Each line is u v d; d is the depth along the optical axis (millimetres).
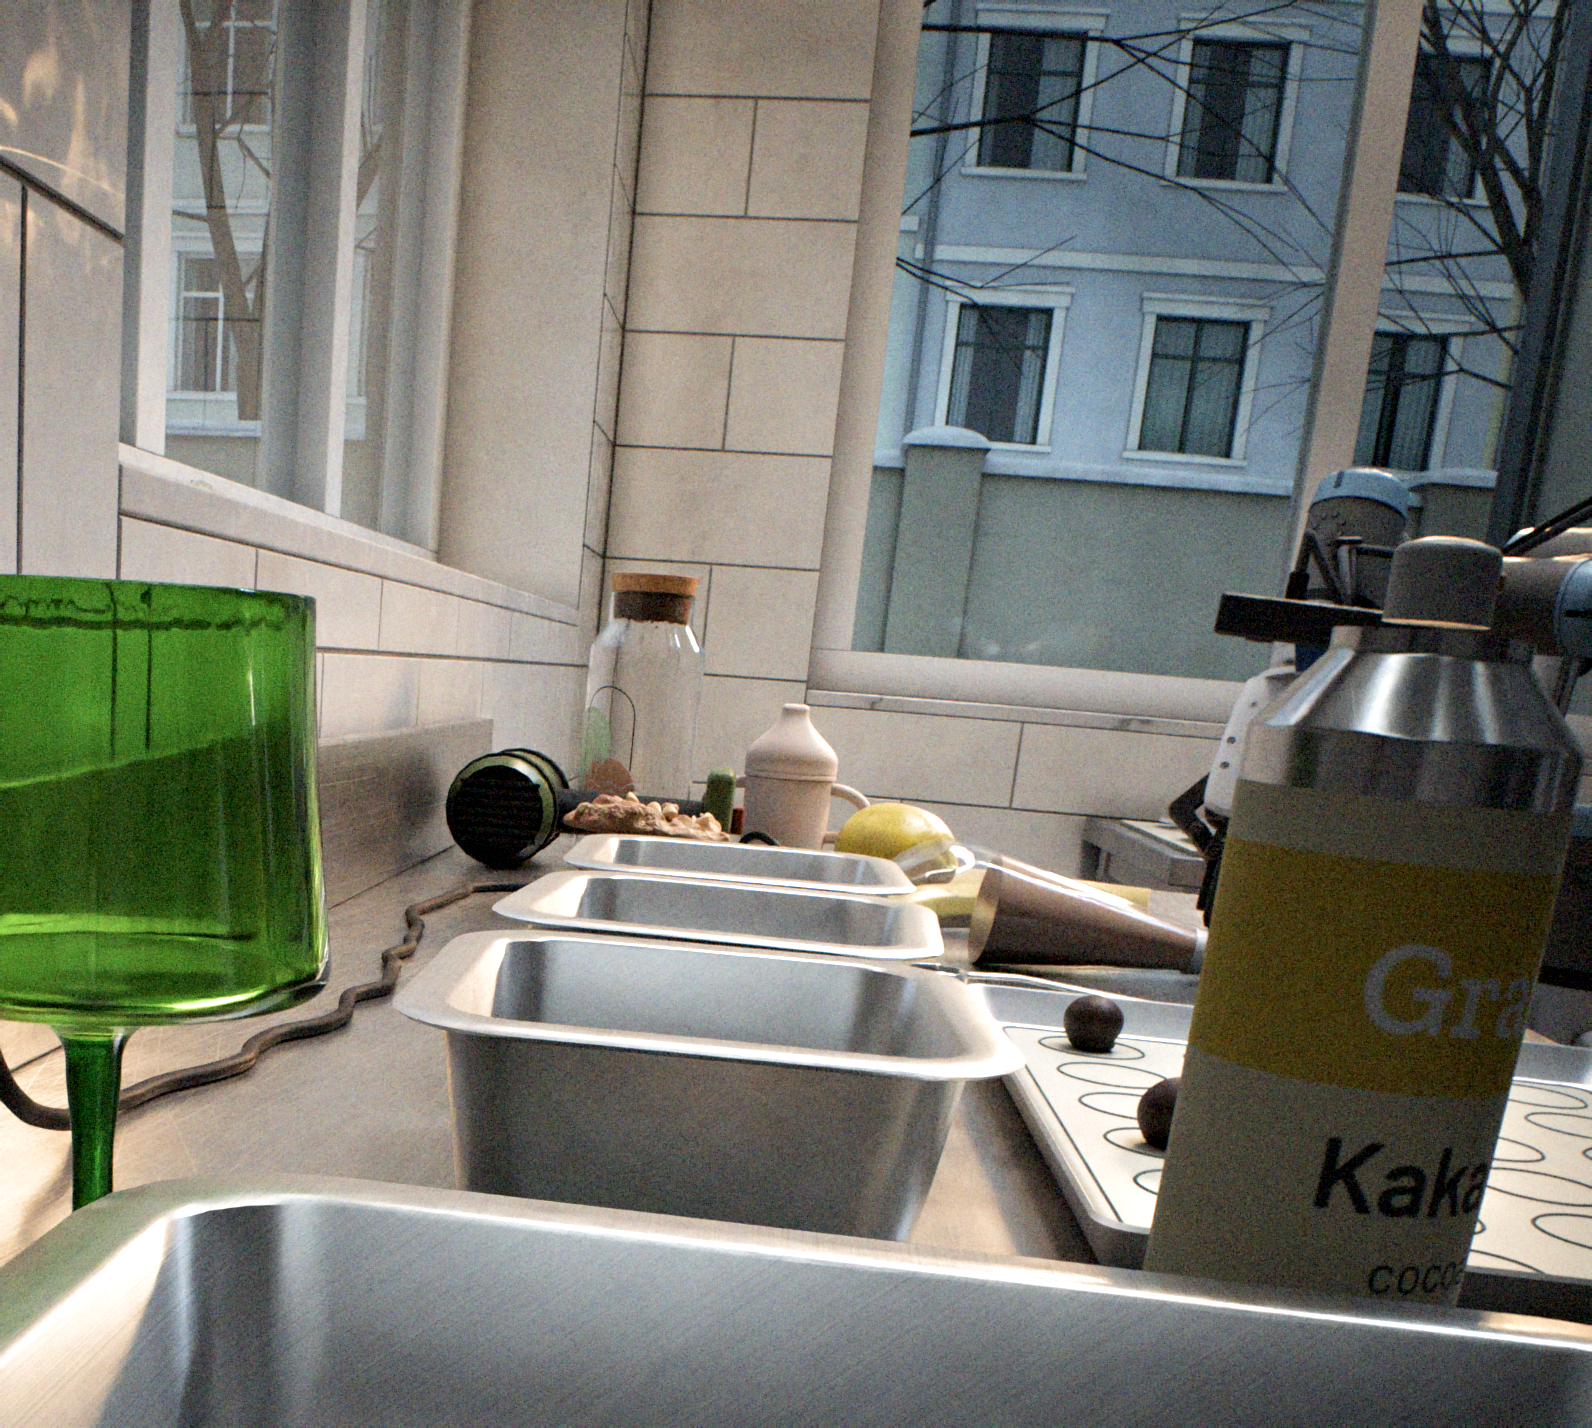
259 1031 729
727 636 2491
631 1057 444
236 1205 290
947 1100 442
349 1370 297
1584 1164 635
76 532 668
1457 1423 263
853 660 2641
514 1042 448
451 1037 460
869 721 2485
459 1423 295
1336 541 1147
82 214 636
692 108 2296
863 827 1260
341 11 1594
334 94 1617
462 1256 289
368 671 1168
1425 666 292
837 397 2368
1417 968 296
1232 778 1187
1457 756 285
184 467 1325
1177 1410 272
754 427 2401
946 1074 421
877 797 2515
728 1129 447
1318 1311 267
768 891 756
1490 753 284
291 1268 294
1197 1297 270
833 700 2487
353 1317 295
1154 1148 615
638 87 2246
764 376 2379
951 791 2491
